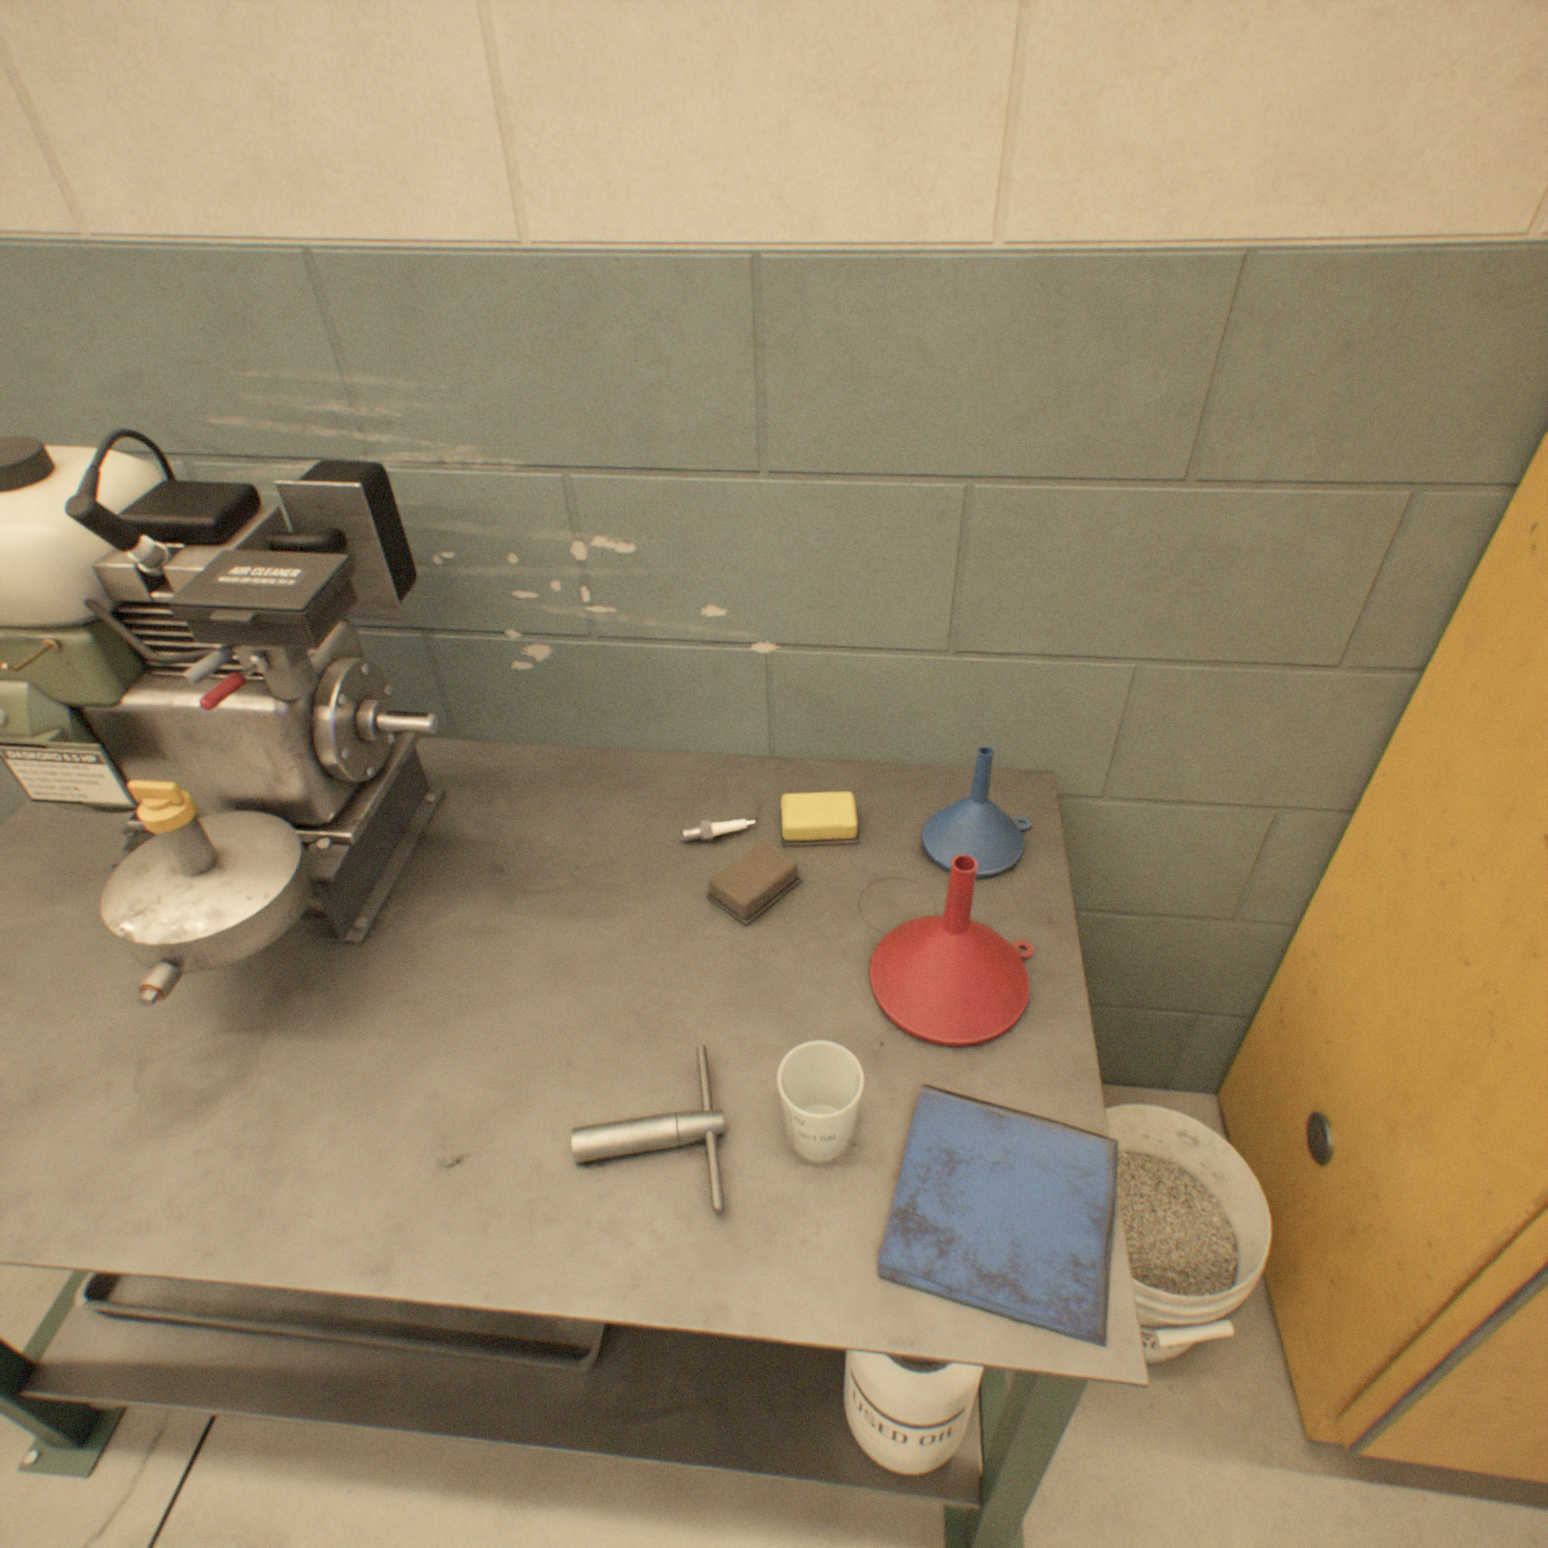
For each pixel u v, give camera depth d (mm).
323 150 852
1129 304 857
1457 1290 946
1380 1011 1092
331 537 900
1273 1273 1334
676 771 1202
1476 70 736
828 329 897
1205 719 1125
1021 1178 794
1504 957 890
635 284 891
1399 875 1067
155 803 822
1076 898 1336
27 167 890
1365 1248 1103
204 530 833
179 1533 1203
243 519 868
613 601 1111
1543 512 873
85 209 907
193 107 844
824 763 1206
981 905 1029
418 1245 783
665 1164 826
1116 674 1099
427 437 1009
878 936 1002
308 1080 896
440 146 839
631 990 959
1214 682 1092
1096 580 1028
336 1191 818
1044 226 826
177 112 848
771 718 1194
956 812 1064
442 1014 945
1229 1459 1228
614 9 766
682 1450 1097
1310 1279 1228
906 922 1002
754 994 952
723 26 765
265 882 867
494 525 1065
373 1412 1134
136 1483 1242
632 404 962
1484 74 737
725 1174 818
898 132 796
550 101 809
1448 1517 1185
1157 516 976
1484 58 732
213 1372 1171
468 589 1123
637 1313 741
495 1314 1203
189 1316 1184
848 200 830
